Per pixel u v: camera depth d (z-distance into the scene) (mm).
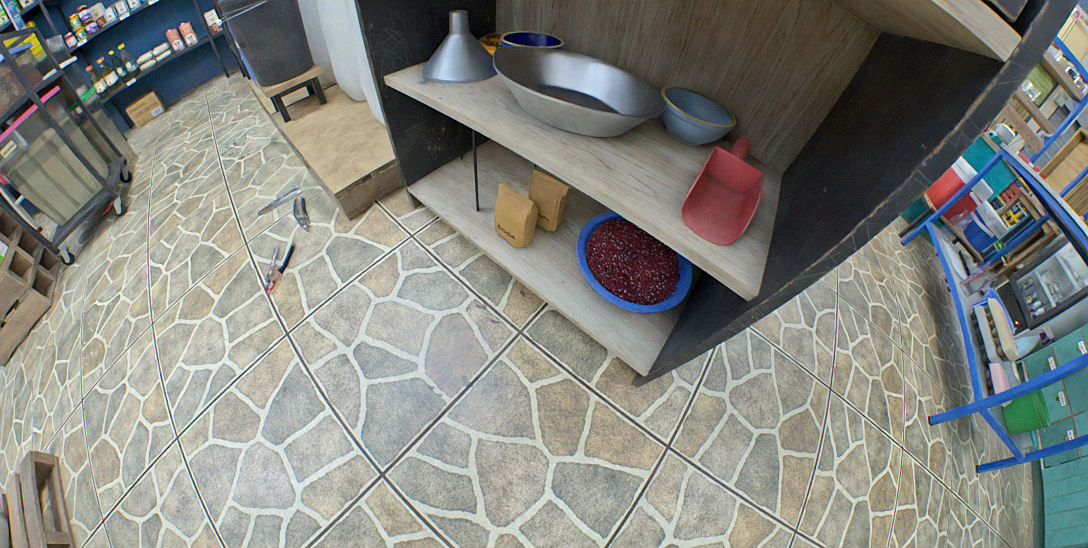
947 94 100
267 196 874
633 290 595
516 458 540
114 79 805
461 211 785
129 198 780
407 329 675
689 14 425
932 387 660
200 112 1268
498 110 488
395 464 499
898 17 132
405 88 534
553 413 603
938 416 542
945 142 100
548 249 740
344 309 679
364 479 469
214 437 426
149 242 674
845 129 277
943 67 105
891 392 655
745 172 394
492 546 432
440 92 518
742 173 398
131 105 1039
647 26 488
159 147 1032
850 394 655
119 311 500
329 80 1161
